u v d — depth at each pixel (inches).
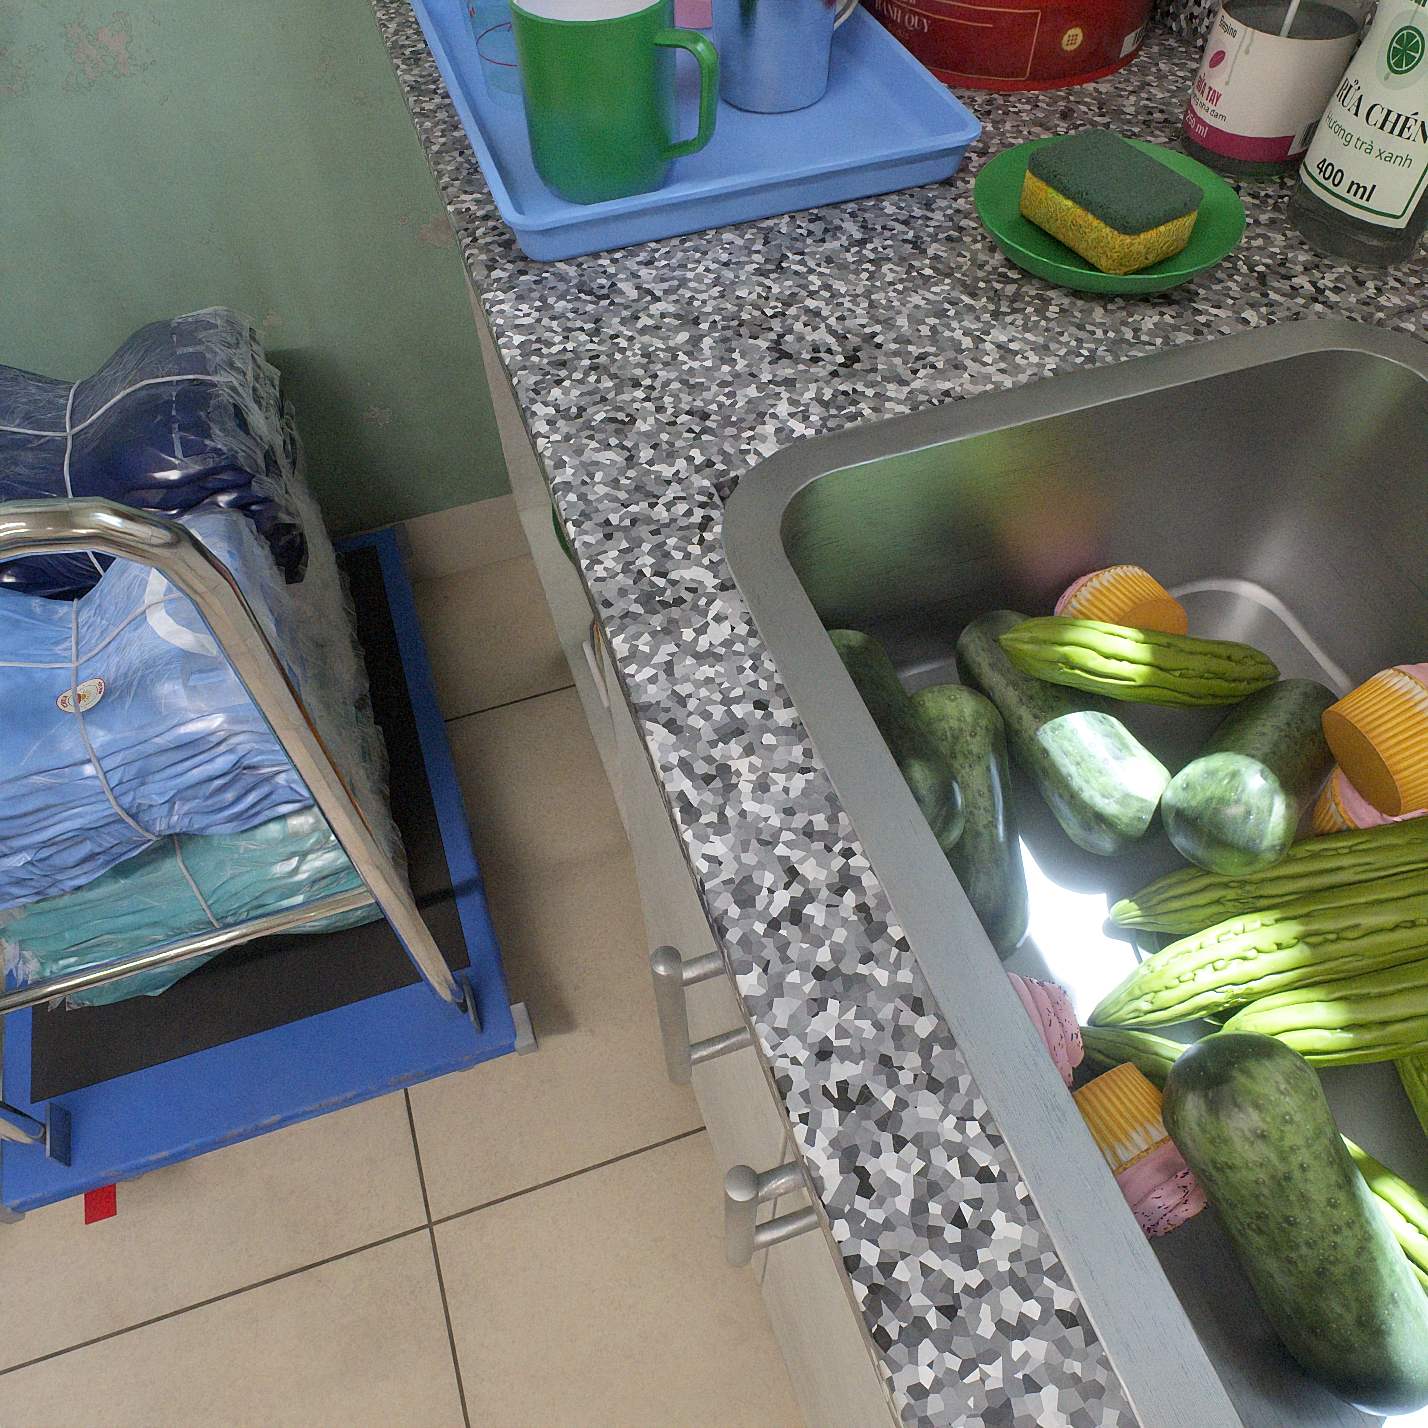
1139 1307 10.75
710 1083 32.72
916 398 19.03
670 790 14.48
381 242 45.67
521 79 21.19
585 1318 39.90
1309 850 18.78
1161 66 26.15
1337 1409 15.39
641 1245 41.31
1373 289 20.67
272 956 42.20
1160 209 19.24
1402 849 18.00
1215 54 21.67
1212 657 20.62
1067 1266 11.00
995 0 24.06
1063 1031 16.62
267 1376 38.98
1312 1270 14.20
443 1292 40.50
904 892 13.46
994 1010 12.56
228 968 41.95
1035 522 20.88
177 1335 39.80
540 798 53.02
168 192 41.37
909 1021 12.57
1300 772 18.34
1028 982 17.19
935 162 22.47
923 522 19.77
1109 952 19.54
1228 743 18.97
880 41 24.88
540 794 53.16
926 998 12.73
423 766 47.20
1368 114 19.23
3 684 31.90
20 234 40.77
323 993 41.28
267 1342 39.62
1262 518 23.01
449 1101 44.63
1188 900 18.91
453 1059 39.83
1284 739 18.69
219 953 41.59
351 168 42.93
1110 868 20.51
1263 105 21.48
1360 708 17.98
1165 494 21.57
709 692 15.40
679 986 16.49
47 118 38.11
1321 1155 14.17
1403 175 19.34
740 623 16.13
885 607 21.46
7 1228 42.05
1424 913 16.88
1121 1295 10.82
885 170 22.24
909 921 13.24
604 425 18.80
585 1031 46.23
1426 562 20.14
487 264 21.76
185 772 32.68
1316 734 19.25
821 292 20.94
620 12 22.02
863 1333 11.16
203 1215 42.23
